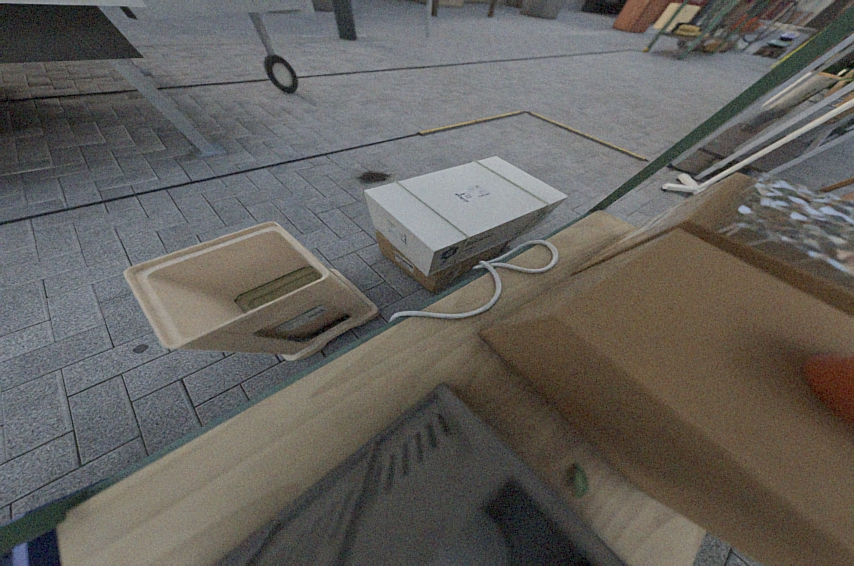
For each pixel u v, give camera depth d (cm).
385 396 29.4
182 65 150.5
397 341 33.6
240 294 43.8
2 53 55.2
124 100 116.2
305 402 28.2
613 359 15.3
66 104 109.2
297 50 191.3
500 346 30.7
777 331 17.8
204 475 23.8
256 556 17.3
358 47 213.4
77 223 69.6
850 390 13.9
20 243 63.9
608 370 16.0
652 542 23.8
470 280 42.9
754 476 12.3
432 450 15.8
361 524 12.9
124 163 87.7
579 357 17.7
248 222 75.9
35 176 79.5
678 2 571.5
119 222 71.2
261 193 84.6
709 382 15.0
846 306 21.8
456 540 17.2
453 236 40.6
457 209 45.0
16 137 91.4
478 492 9.5
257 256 38.5
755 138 105.6
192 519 22.0
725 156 108.9
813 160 150.3
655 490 22.8
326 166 98.4
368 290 65.1
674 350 16.1
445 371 31.8
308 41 210.3
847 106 71.5
